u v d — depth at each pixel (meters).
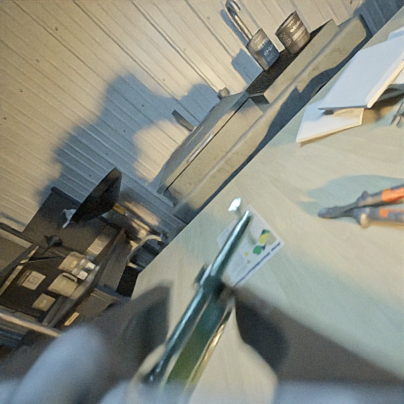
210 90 1.415
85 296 1.148
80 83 1.328
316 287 0.306
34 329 0.531
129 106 1.407
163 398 0.090
